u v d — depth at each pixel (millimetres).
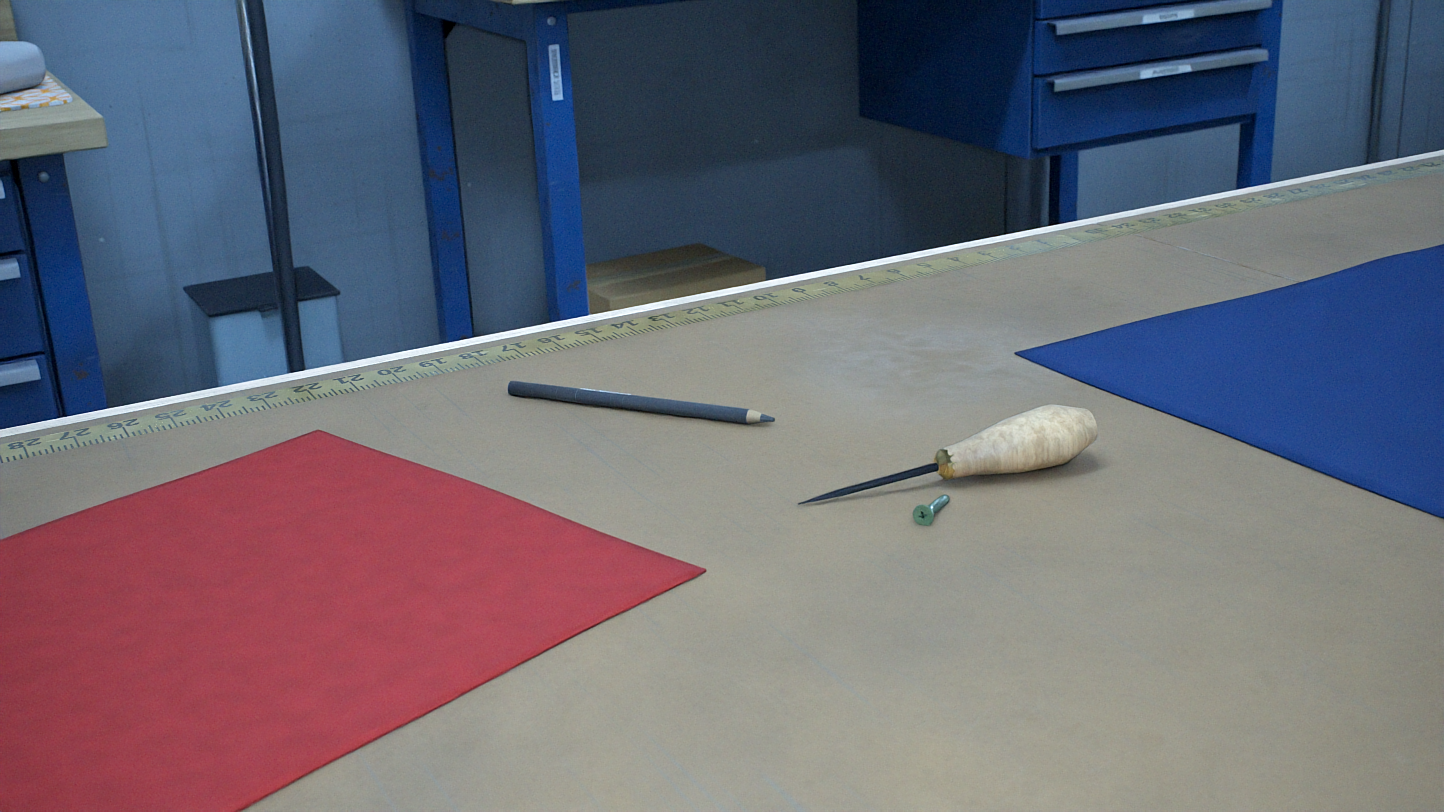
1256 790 529
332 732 585
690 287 2724
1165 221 1218
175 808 543
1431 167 1347
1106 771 543
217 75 2647
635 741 573
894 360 947
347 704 603
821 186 3263
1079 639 628
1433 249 1111
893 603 663
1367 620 632
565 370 955
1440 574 666
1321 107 3875
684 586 685
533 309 3034
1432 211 1214
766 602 668
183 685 622
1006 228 3519
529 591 685
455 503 774
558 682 614
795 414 871
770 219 3227
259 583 703
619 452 830
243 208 2727
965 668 611
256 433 879
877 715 583
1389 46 3927
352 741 578
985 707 584
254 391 944
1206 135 3723
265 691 615
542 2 2186
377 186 2826
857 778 546
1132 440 816
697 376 935
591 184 3020
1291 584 663
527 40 2263
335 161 2779
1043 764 549
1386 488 745
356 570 711
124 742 585
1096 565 687
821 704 591
